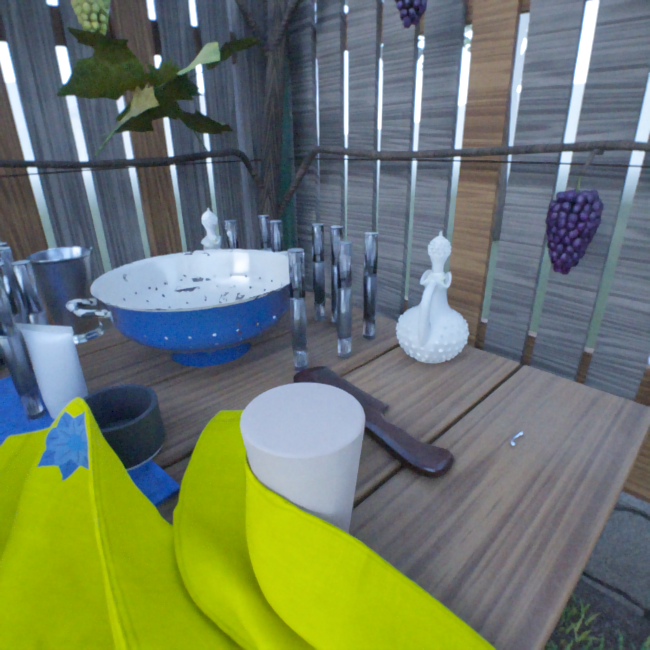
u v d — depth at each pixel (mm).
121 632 162
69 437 263
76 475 256
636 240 715
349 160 1136
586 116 714
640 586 880
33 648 195
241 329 419
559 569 239
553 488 297
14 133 876
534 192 817
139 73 806
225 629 195
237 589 197
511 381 434
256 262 581
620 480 301
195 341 407
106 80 796
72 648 201
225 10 1108
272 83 1066
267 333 559
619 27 641
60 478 251
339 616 173
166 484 304
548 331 878
